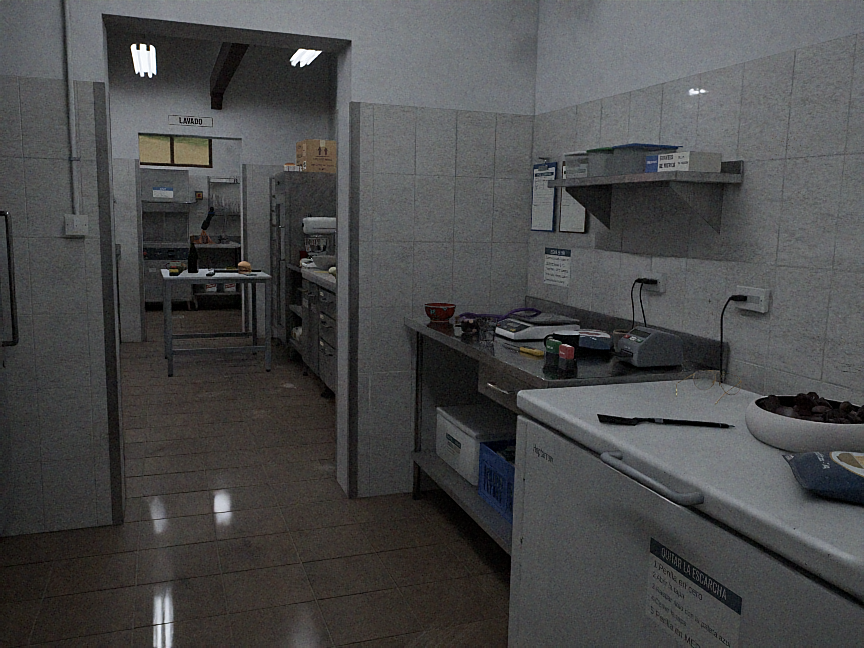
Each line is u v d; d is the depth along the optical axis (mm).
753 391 2299
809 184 2077
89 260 3019
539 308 3539
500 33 3478
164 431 4576
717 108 2411
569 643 1860
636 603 1585
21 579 2719
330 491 3652
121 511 3206
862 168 1919
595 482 1724
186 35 3239
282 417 4953
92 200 2991
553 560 1925
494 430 3133
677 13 2587
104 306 3062
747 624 1280
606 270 3043
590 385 2229
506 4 3467
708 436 1678
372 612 2549
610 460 1564
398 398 3570
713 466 1472
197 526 3210
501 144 3558
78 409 3089
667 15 2638
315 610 2554
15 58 2831
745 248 2312
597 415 1805
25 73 2850
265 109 7739
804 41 2083
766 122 2218
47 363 3022
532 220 3601
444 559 2956
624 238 2918
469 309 3628
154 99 7366
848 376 1977
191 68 7439
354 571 2839
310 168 6856
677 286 2624
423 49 3364
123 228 7440
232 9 3067
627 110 2874
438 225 3510
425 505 3504
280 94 7768
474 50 3447
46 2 2839
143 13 2957
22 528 3082
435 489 3719
